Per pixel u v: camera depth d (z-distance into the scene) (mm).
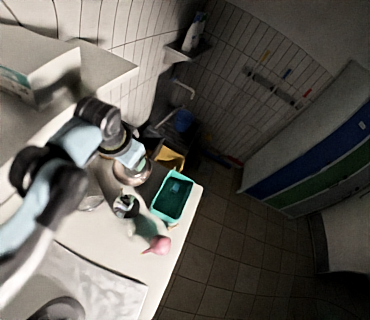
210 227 1509
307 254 1714
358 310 1431
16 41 157
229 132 1880
